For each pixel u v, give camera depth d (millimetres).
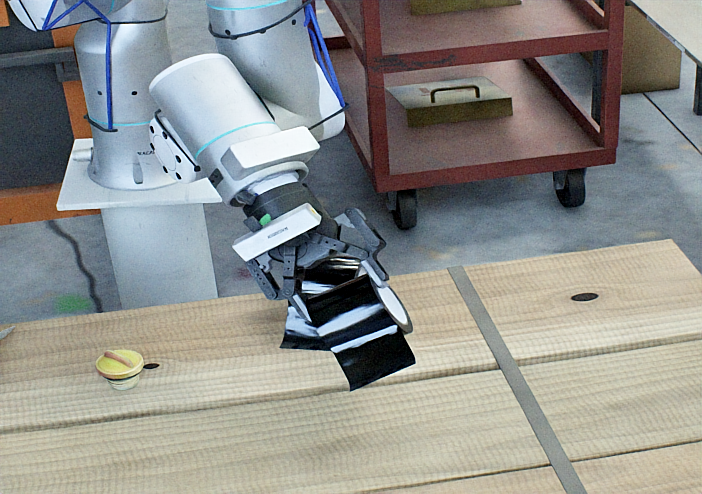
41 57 2623
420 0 3051
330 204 3240
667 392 1548
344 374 1619
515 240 3049
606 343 1641
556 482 1425
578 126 3185
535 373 1597
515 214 3149
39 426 1575
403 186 2970
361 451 1491
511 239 3054
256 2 1590
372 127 2870
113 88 1952
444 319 1708
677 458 1445
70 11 1794
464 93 3308
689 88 3685
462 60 2812
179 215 2088
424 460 1471
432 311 1725
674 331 1653
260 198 1528
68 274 3029
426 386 1589
